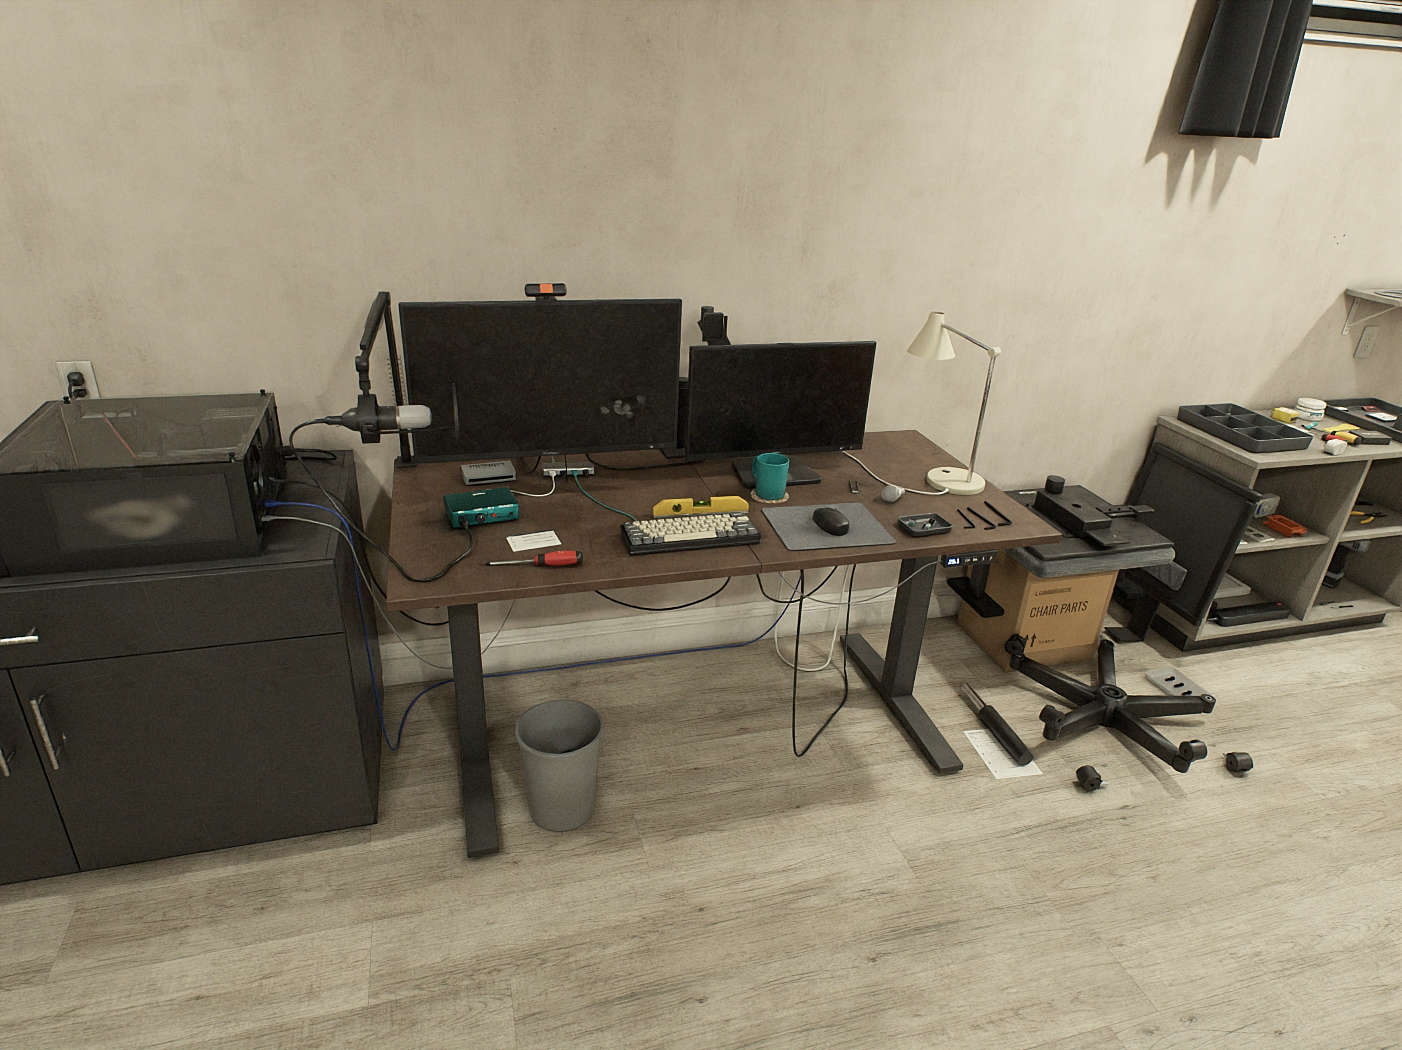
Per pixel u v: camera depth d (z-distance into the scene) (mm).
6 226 1899
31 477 1587
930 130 2374
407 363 1892
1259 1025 1785
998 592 2846
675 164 2228
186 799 1905
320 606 1797
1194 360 2973
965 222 2519
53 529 1636
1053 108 2443
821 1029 1732
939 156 2412
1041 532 2093
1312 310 3021
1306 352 3097
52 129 1848
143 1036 1654
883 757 2456
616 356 2014
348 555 2008
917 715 2562
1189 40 2468
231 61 1883
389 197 2080
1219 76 2442
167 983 1751
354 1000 1738
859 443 2359
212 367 2134
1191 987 1855
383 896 1961
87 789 1829
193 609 1725
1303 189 2794
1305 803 2373
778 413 2252
